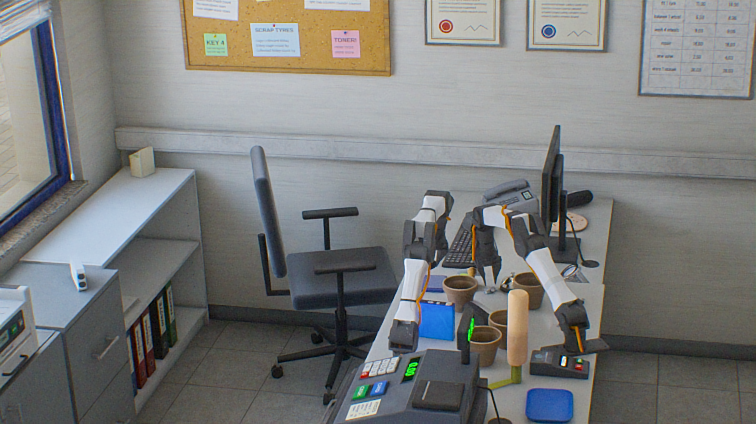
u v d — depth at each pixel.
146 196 5.458
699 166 5.209
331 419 3.355
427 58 5.331
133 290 5.412
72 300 4.550
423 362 3.441
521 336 3.601
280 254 5.106
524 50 5.225
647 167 5.260
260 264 5.917
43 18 5.076
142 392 5.311
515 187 5.365
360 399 3.369
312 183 5.687
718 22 4.992
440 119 5.428
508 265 4.816
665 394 5.325
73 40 5.300
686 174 5.235
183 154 5.772
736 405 5.228
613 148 5.293
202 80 5.602
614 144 5.302
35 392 4.179
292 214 5.773
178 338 5.741
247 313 6.032
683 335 5.586
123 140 5.756
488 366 3.776
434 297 4.216
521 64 5.251
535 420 3.475
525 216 3.940
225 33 5.473
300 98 5.533
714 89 5.102
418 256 3.803
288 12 5.371
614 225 5.448
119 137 5.754
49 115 5.307
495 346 3.729
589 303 4.139
